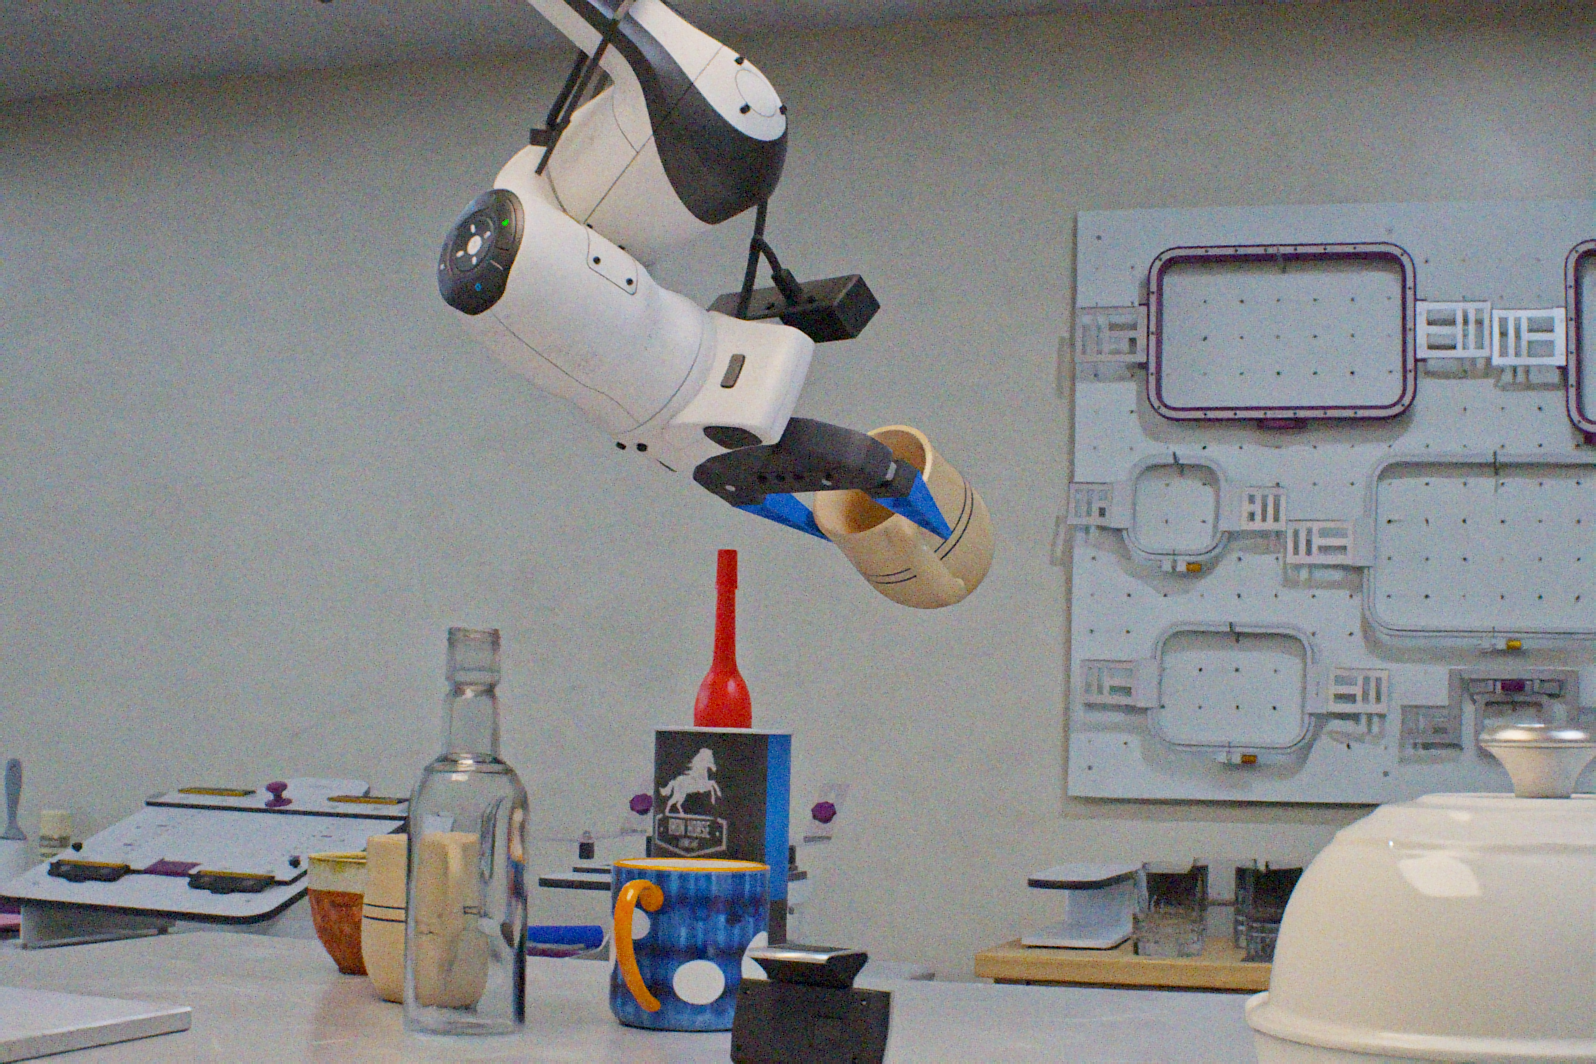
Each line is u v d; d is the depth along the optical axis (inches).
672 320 50.93
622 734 138.15
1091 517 128.55
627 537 139.03
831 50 137.69
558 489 140.60
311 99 148.03
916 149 135.64
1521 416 123.24
